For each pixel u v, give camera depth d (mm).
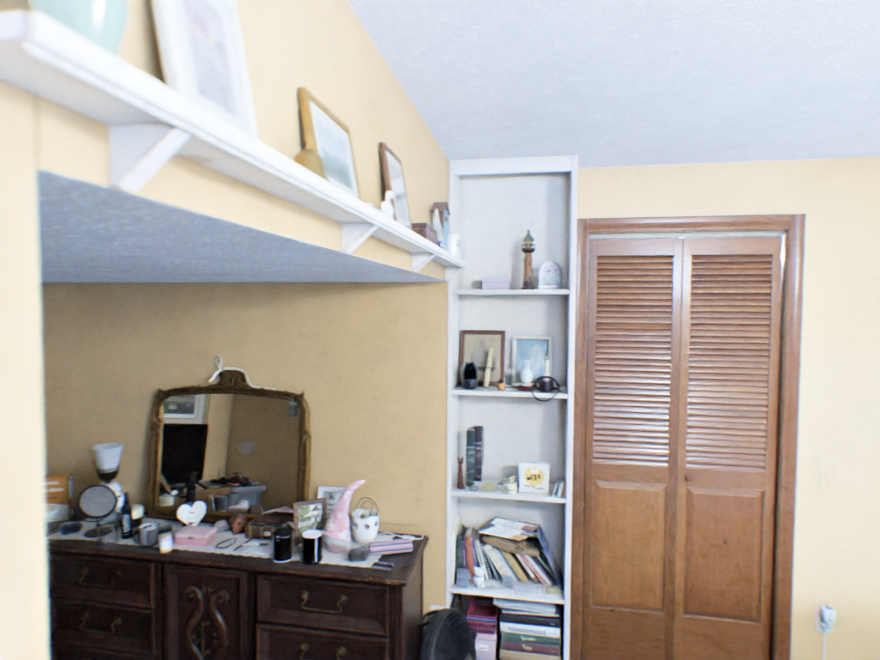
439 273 2501
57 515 2927
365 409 2823
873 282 2613
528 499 2689
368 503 2840
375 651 2377
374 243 1533
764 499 2765
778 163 2666
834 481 2678
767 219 2669
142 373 3050
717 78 1721
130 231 945
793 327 2670
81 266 1820
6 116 481
